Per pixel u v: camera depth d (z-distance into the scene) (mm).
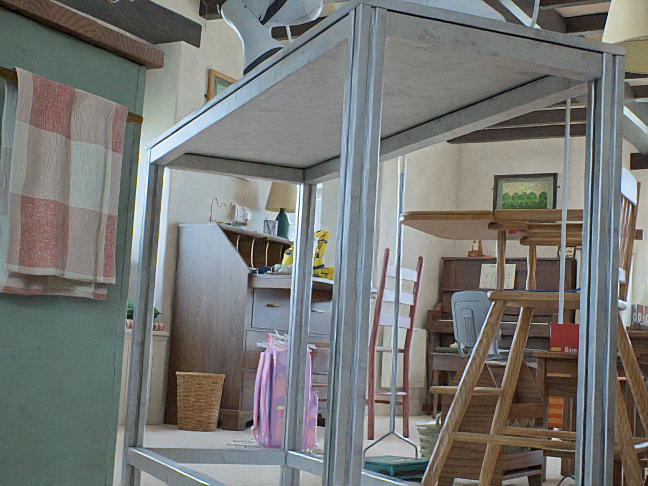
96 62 1701
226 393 5166
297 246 2700
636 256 7849
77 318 1661
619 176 1578
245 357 5167
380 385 7446
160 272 5375
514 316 7838
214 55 5748
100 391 1706
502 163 8474
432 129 2078
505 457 3132
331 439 1382
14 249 1479
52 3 1589
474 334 6036
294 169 2701
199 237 5367
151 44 5597
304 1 2427
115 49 1718
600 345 1541
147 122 5543
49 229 1522
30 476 1574
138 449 2434
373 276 7428
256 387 4368
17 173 1477
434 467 2613
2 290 1486
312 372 5282
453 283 8205
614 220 1568
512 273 7956
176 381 5326
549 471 3992
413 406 7876
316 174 2631
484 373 3166
